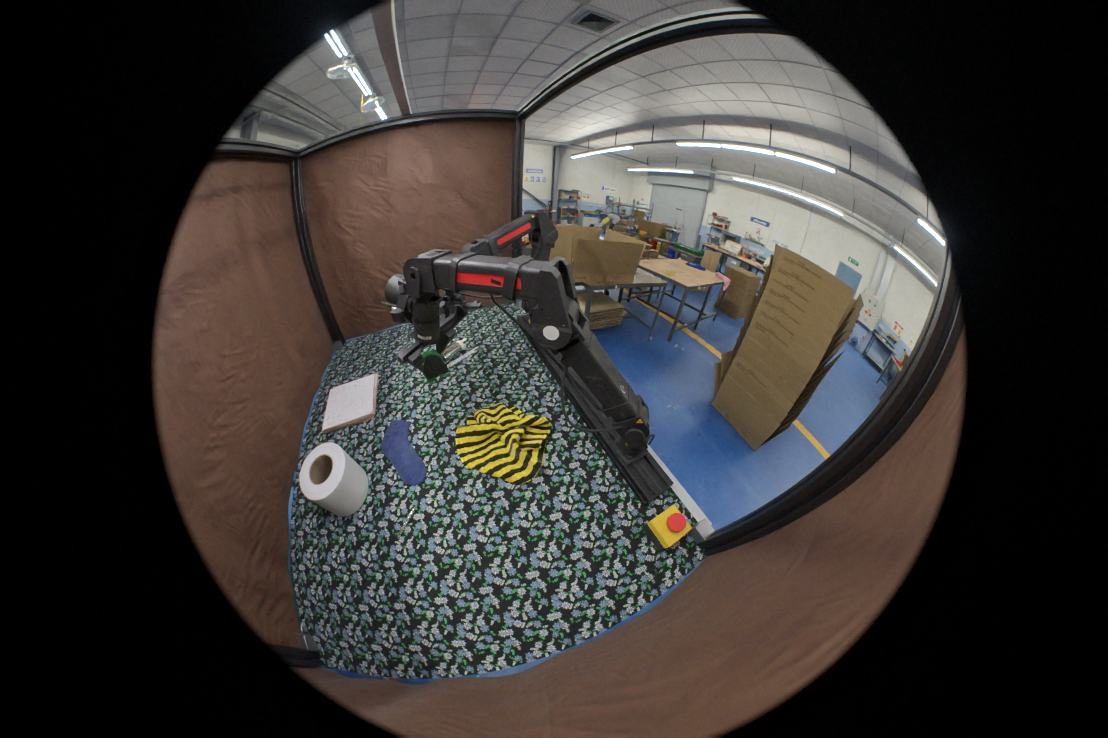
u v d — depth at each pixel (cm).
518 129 64.3
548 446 57.1
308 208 45.3
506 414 59.8
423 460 50.0
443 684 9.9
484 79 199.5
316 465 33.5
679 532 35.6
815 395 178.2
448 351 78.3
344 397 58.3
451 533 37.8
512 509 43.8
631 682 7.7
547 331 32.9
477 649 19.5
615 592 30.6
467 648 19.3
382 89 130.8
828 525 10.4
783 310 98.3
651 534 38.3
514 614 26.6
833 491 13.1
